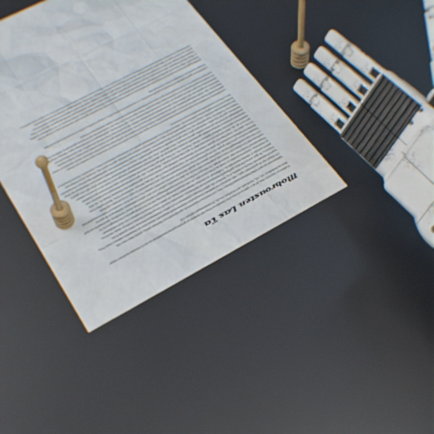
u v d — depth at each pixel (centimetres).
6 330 76.4
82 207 83.1
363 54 80.3
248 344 74.6
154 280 78.4
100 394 72.8
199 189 83.6
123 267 79.3
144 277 78.6
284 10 96.3
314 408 71.2
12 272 79.6
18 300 78.0
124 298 77.6
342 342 74.2
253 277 78.1
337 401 71.4
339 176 83.7
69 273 79.2
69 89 91.4
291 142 86.2
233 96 89.8
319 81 83.7
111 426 71.2
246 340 74.8
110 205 83.1
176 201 83.0
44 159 72.9
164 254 79.8
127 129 88.1
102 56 93.8
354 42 93.1
